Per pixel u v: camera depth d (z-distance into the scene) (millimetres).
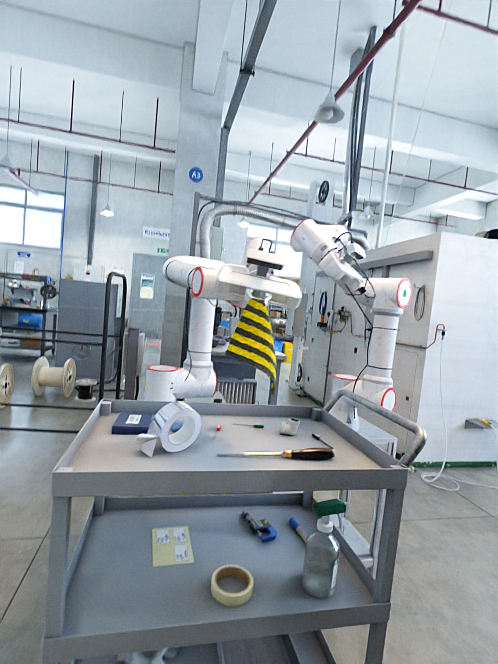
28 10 4626
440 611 1400
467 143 6214
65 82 6167
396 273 3137
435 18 4179
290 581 860
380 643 778
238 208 3476
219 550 946
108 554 892
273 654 1020
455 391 2795
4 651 1087
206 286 923
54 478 597
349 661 1160
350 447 958
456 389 2796
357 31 4476
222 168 5231
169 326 5223
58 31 4720
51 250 9319
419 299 2823
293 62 5138
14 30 4612
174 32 4784
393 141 5934
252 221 10411
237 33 4697
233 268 838
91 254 9442
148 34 4866
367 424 1590
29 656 1079
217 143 5147
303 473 698
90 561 863
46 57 4716
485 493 2462
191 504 1127
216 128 5126
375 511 1474
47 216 9345
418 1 3102
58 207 9398
